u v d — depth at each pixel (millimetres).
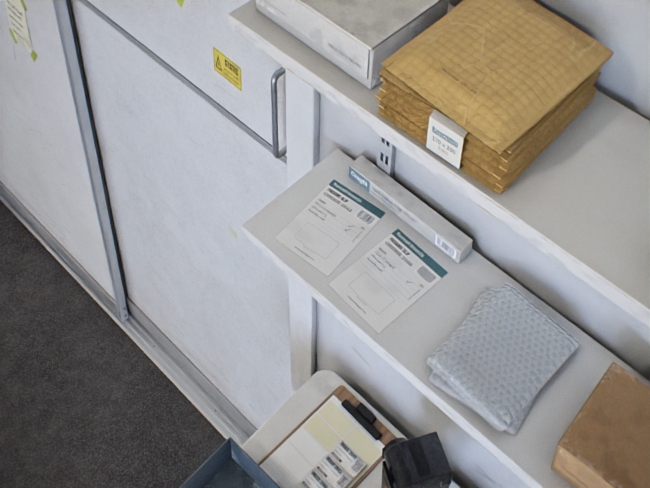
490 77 880
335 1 986
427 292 1213
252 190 1821
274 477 1566
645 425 1025
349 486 1558
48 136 2464
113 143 2244
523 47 909
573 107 939
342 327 1682
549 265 1185
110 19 1935
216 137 1830
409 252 1259
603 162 903
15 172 2849
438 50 909
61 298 2785
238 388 2389
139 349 2667
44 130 2465
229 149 1813
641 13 911
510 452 1057
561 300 1199
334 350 1749
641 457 998
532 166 896
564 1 973
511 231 1209
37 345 2667
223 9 1590
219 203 1960
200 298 2294
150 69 1907
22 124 2580
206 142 1872
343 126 1382
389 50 961
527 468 1043
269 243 1264
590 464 991
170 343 2608
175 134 1963
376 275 1229
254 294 2043
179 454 2443
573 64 898
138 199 2293
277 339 2064
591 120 946
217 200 1960
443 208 1294
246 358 2253
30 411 2518
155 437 2475
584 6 957
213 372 2473
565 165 899
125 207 2387
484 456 1523
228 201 1923
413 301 1201
